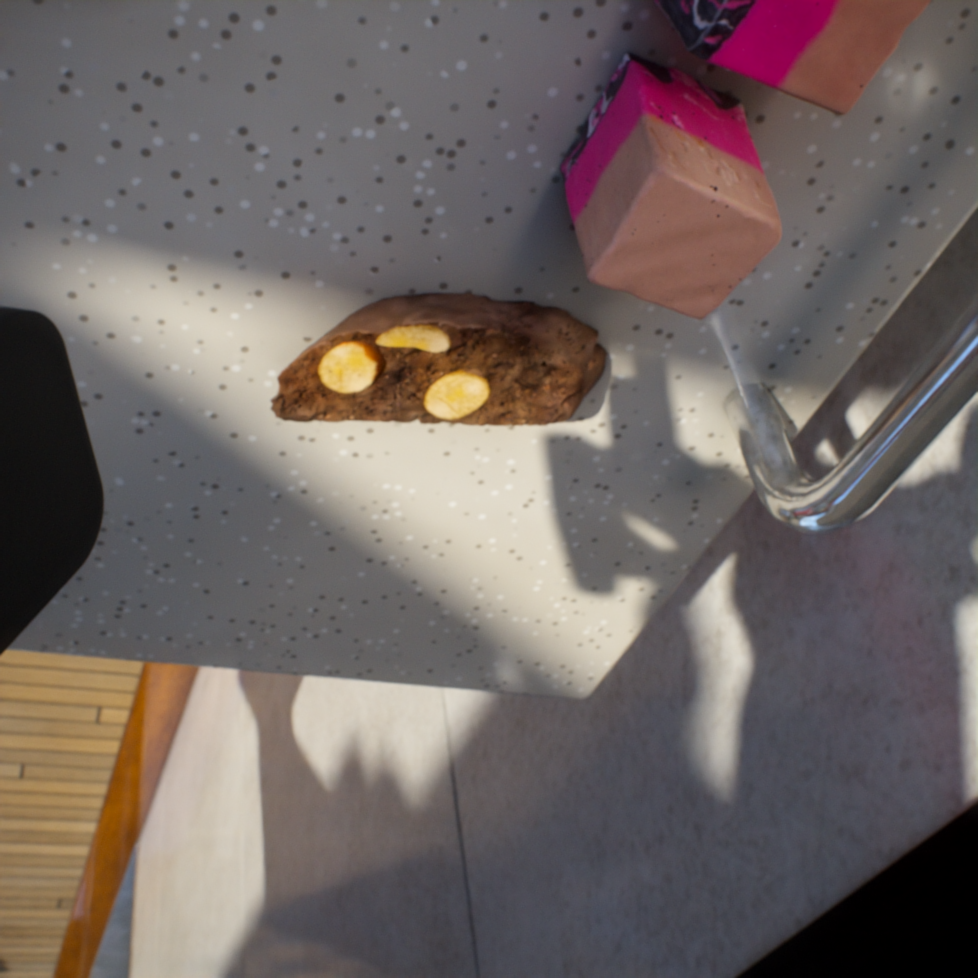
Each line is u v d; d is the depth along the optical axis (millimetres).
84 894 2542
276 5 198
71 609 315
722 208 200
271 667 349
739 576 514
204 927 1581
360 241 237
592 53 212
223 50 203
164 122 212
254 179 223
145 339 249
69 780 2167
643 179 198
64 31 197
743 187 204
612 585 340
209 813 1666
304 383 245
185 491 286
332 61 207
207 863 1626
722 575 527
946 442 408
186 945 1692
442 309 243
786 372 282
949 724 388
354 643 345
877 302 269
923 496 415
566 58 212
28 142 211
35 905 2552
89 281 236
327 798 1093
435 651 354
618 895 573
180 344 251
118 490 283
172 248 232
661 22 210
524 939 664
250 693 1508
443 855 798
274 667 349
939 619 399
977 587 385
